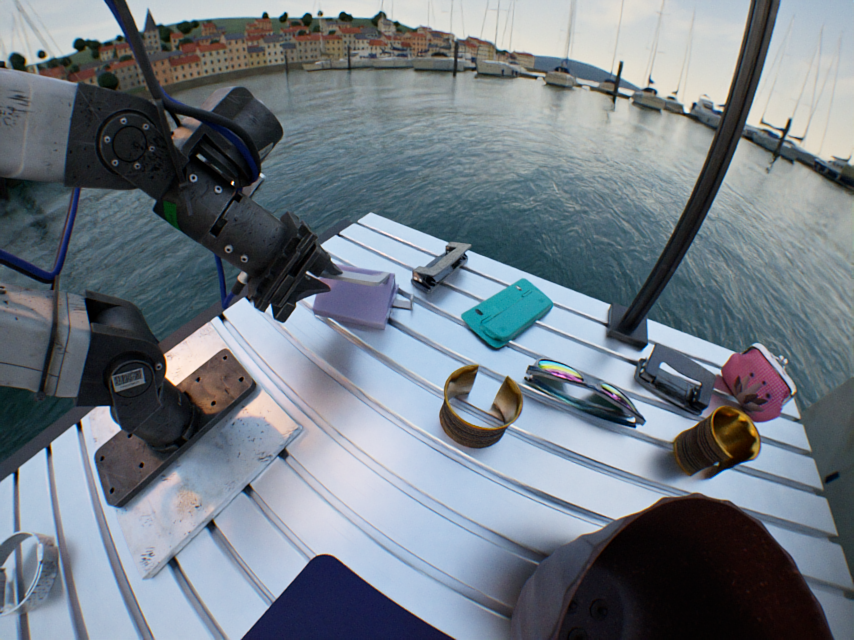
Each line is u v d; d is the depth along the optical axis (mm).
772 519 98
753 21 118
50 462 110
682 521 86
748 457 125
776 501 107
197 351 265
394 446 220
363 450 215
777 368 169
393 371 289
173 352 256
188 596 81
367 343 318
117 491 113
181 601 76
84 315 111
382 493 183
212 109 164
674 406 229
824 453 390
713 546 69
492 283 411
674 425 210
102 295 141
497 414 248
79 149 84
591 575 113
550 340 324
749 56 132
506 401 230
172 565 95
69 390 87
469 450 218
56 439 127
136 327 144
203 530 125
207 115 138
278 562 122
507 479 199
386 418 244
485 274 429
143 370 133
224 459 176
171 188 153
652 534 101
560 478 189
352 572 125
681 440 186
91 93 82
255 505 157
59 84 66
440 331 337
